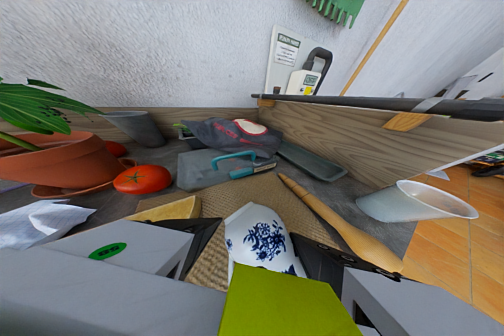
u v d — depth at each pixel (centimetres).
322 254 5.7
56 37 17.9
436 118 12.3
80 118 23.8
